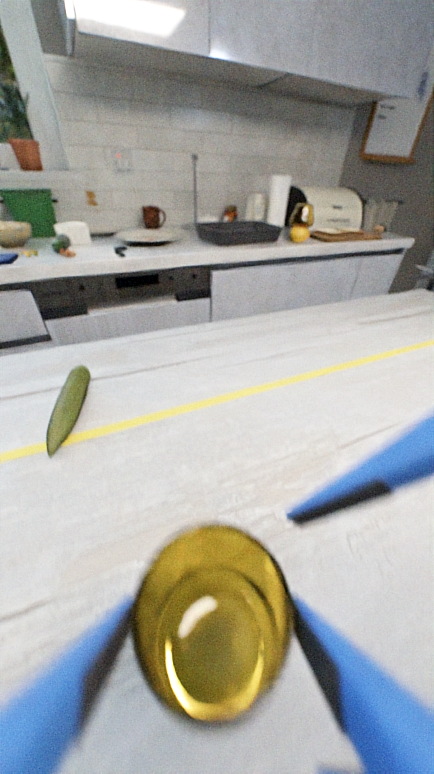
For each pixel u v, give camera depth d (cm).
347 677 8.0
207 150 125.9
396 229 203.7
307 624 11.0
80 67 95.6
